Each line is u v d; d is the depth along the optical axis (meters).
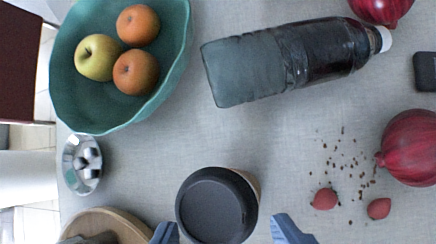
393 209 0.212
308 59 0.183
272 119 0.261
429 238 0.196
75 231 0.301
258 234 0.252
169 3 0.294
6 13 0.524
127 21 0.277
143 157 0.304
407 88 0.219
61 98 0.289
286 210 0.246
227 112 0.277
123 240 0.273
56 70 0.296
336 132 0.240
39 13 1.326
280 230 0.118
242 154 0.267
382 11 0.189
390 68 0.227
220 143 0.275
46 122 0.620
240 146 0.268
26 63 0.564
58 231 1.320
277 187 0.252
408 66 0.220
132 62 0.264
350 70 0.200
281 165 0.253
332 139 0.240
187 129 0.289
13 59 0.531
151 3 0.309
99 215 0.288
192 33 0.252
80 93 0.317
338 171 0.235
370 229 0.217
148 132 0.305
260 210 0.254
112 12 0.323
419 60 0.204
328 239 0.229
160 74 0.303
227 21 0.289
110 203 0.314
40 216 1.392
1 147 1.546
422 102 0.213
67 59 0.311
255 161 0.262
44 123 0.613
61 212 0.346
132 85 0.266
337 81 0.244
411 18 0.222
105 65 0.282
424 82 0.200
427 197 0.202
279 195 0.250
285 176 0.251
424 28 0.217
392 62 0.226
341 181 0.233
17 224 1.476
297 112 0.254
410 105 0.217
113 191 0.314
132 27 0.273
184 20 0.279
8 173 0.872
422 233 0.199
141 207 0.298
